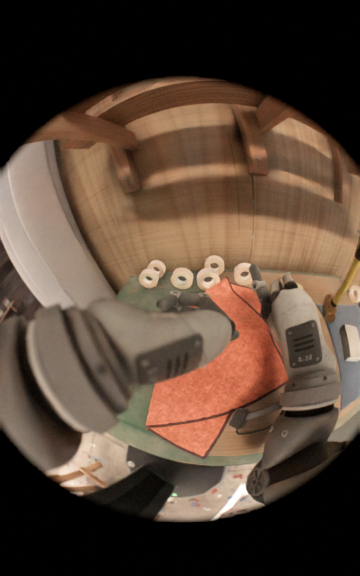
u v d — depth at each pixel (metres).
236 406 0.125
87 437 0.472
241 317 0.227
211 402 0.139
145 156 0.166
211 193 0.228
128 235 0.345
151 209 0.279
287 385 0.070
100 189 0.229
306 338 0.071
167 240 0.344
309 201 0.146
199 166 0.180
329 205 0.112
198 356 0.069
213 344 0.077
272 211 0.216
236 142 0.110
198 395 0.151
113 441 0.502
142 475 0.172
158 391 0.158
